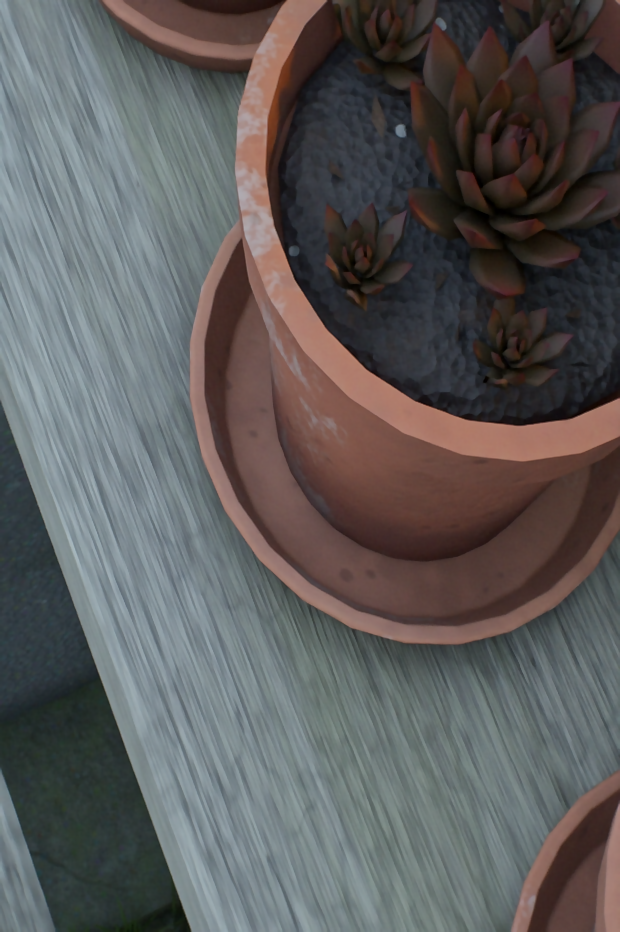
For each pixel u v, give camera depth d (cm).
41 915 73.4
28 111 60.4
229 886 52.9
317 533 56.3
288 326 45.5
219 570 56.0
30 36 61.3
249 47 59.8
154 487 56.6
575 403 47.2
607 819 53.7
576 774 55.4
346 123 48.8
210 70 61.8
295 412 52.1
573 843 52.9
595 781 55.4
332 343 45.4
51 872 121.9
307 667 55.4
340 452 50.7
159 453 57.0
